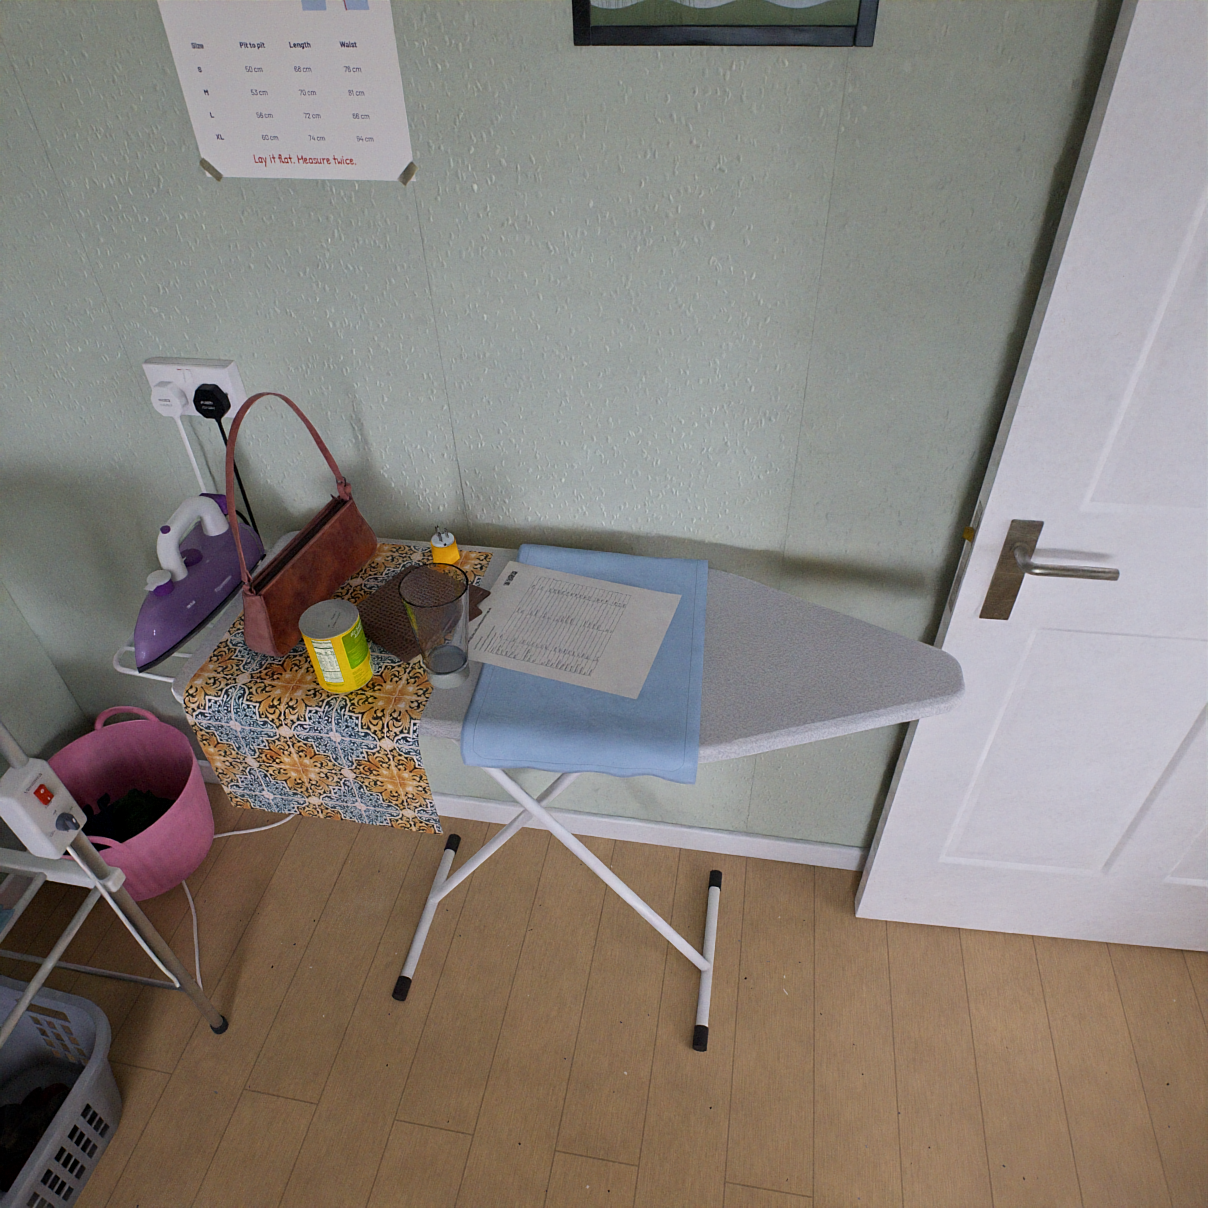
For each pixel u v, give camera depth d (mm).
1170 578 1160
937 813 1556
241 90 1070
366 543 1335
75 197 1203
